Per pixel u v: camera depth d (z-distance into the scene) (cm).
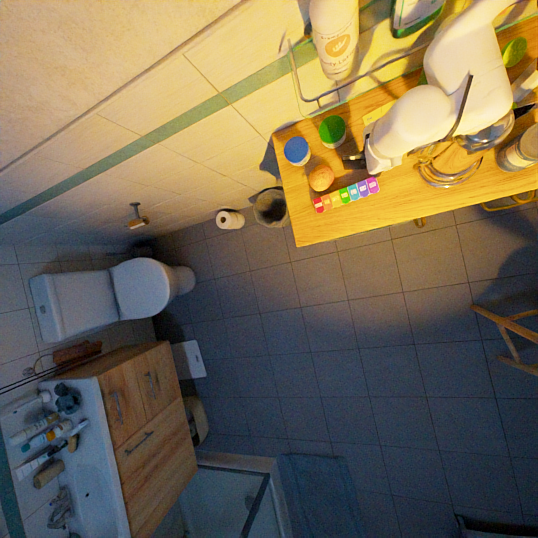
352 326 156.1
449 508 145.5
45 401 135.1
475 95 33.9
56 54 43.7
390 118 37.1
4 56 42.3
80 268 173.1
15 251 143.7
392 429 152.8
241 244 179.7
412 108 35.2
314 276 162.2
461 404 138.4
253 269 177.9
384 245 145.3
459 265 132.9
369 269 149.5
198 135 74.9
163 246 206.7
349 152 74.7
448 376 139.3
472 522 141.9
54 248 161.3
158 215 146.6
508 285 126.3
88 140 65.9
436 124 35.2
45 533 132.7
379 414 154.8
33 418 136.7
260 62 53.4
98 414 123.0
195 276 197.3
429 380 143.0
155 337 218.3
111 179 89.8
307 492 177.2
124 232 167.4
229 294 187.2
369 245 148.3
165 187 108.1
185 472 164.2
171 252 204.1
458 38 32.9
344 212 76.8
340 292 157.0
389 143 40.5
